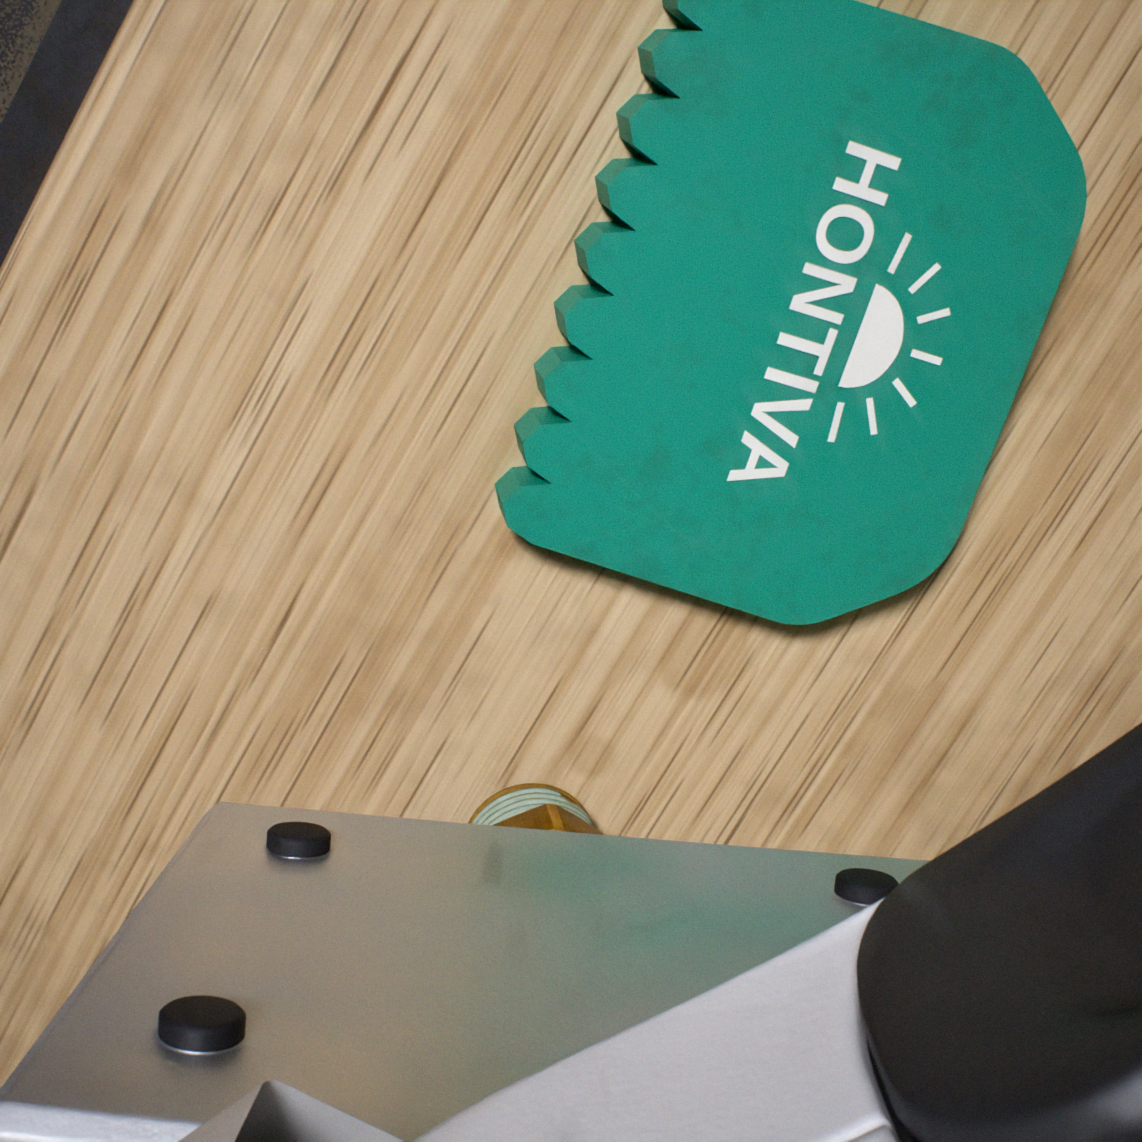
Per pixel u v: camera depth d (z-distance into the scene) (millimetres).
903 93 218
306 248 221
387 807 251
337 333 225
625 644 249
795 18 212
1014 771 268
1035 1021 52
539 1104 65
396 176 219
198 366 224
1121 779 65
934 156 222
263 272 221
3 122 1045
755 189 219
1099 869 62
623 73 220
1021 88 220
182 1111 103
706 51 212
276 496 232
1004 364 234
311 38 211
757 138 217
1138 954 55
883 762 264
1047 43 228
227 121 213
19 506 226
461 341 229
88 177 213
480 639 244
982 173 224
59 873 246
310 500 233
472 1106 68
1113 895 60
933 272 227
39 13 1025
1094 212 238
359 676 243
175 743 242
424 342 228
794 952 69
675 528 234
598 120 221
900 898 65
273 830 157
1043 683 264
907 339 230
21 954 249
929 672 259
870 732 261
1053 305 242
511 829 170
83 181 213
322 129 216
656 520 233
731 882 159
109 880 248
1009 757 267
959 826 270
